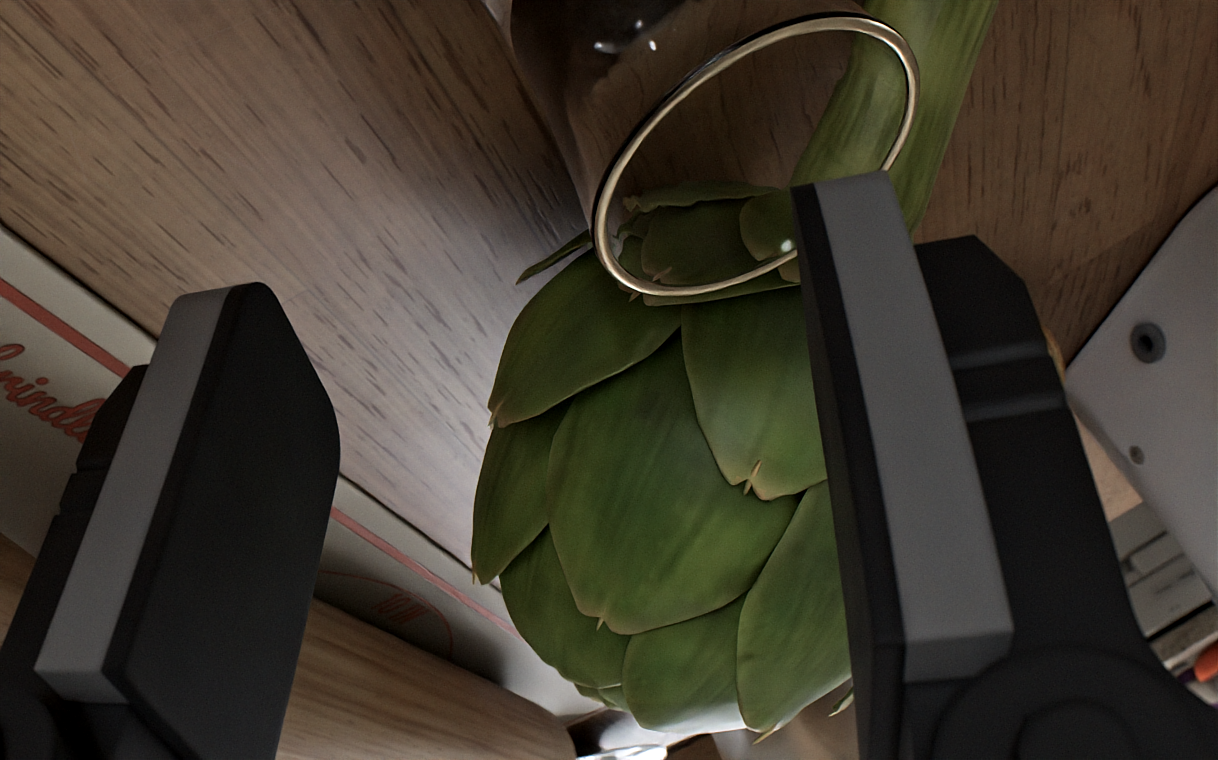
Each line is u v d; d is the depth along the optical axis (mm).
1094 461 417
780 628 148
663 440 157
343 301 219
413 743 292
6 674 74
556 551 175
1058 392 53
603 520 162
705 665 160
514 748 349
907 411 53
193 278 206
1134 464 303
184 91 173
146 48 165
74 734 66
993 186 236
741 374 149
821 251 64
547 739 380
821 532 145
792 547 146
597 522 163
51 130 174
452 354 241
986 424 54
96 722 68
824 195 67
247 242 201
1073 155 233
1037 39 199
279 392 91
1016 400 54
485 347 241
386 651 297
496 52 178
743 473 146
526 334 186
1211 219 260
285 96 177
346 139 187
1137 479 303
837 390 56
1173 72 216
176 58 168
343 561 303
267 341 91
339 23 168
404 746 288
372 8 167
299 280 212
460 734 316
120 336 211
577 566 166
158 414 82
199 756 71
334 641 270
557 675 429
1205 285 265
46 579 80
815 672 151
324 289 215
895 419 53
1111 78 213
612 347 165
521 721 364
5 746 63
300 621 88
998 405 54
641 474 158
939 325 60
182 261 202
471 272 220
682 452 155
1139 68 213
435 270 218
